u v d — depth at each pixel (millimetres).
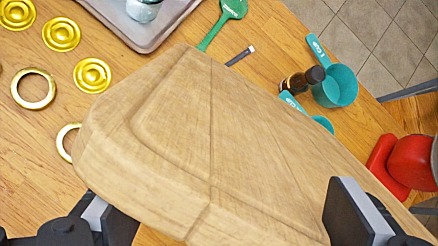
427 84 1113
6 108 552
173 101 153
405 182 718
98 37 600
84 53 592
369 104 759
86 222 82
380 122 766
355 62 1882
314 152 238
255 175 126
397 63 1974
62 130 562
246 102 263
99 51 600
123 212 93
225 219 91
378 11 1957
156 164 91
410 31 2023
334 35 1852
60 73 579
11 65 557
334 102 728
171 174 90
